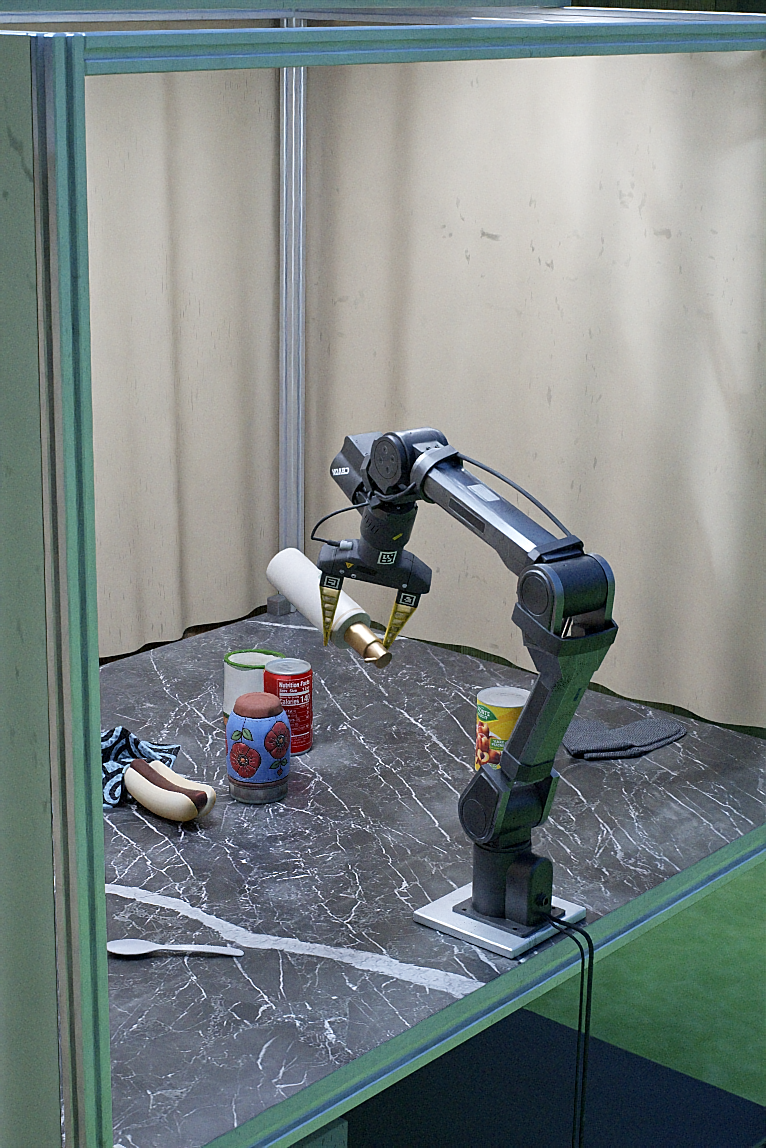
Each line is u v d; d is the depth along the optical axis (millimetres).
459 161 2968
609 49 1961
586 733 2812
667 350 2803
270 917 2271
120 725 2831
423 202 3022
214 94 3031
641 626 2931
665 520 2872
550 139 2860
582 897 2332
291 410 3235
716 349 2762
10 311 1499
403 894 2332
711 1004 3721
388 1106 2925
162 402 3068
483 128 2938
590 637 2068
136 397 3046
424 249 3039
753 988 3781
